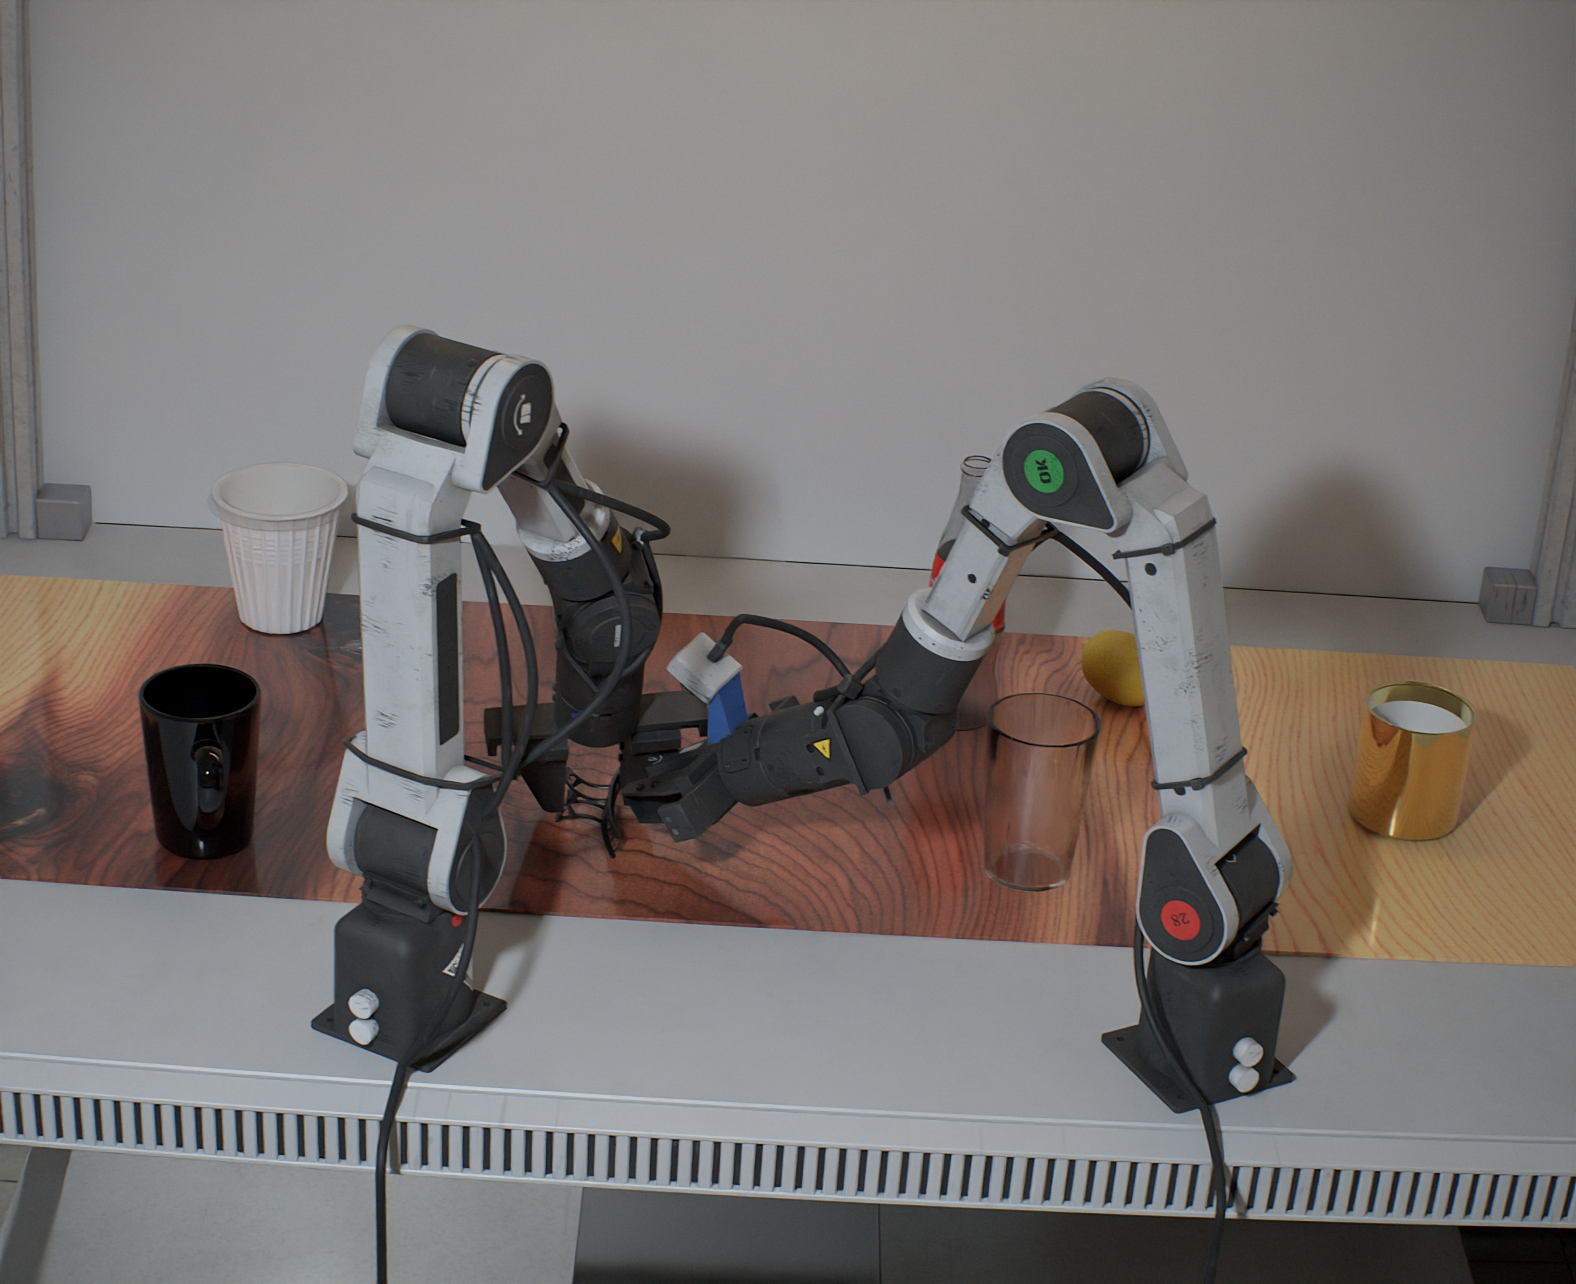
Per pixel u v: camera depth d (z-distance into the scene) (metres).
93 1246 2.595
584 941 2.001
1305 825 2.181
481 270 2.426
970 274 2.420
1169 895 1.827
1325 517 2.508
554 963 1.975
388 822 1.838
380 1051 1.868
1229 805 1.832
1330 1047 1.932
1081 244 2.406
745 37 2.336
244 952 1.964
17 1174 3.046
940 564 2.227
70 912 1.993
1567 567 2.489
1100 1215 2.721
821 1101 1.854
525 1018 1.917
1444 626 2.496
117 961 1.945
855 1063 1.892
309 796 2.142
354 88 2.360
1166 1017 1.876
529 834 2.113
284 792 2.145
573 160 2.384
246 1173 2.706
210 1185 2.686
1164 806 1.832
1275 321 2.431
